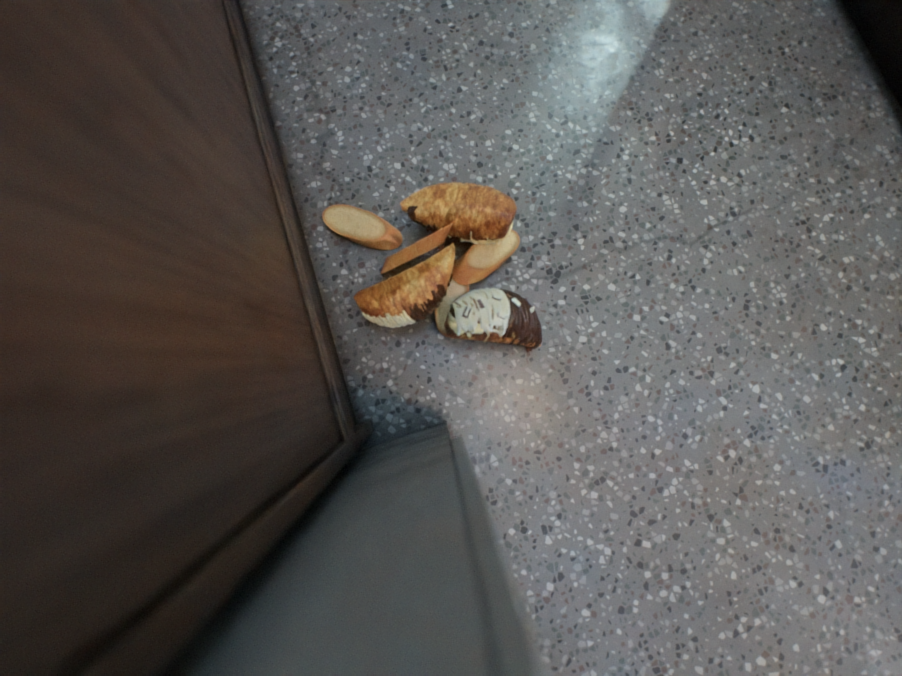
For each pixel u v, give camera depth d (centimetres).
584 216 42.6
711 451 38.8
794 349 40.4
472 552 12.5
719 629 36.3
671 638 36.2
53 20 12.4
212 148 21.8
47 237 9.7
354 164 43.5
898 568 37.2
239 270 20.3
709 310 41.0
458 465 22.6
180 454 11.9
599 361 40.1
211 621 13.2
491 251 38.9
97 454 9.2
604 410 39.4
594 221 42.5
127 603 8.8
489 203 33.4
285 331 24.1
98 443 9.3
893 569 37.2
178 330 13.7
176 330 13.6
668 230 42.4
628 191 43.1
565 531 37.6
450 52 45.7
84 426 9.1
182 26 23.1
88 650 7.7
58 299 9.5
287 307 25.9
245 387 17.1
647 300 41.2
